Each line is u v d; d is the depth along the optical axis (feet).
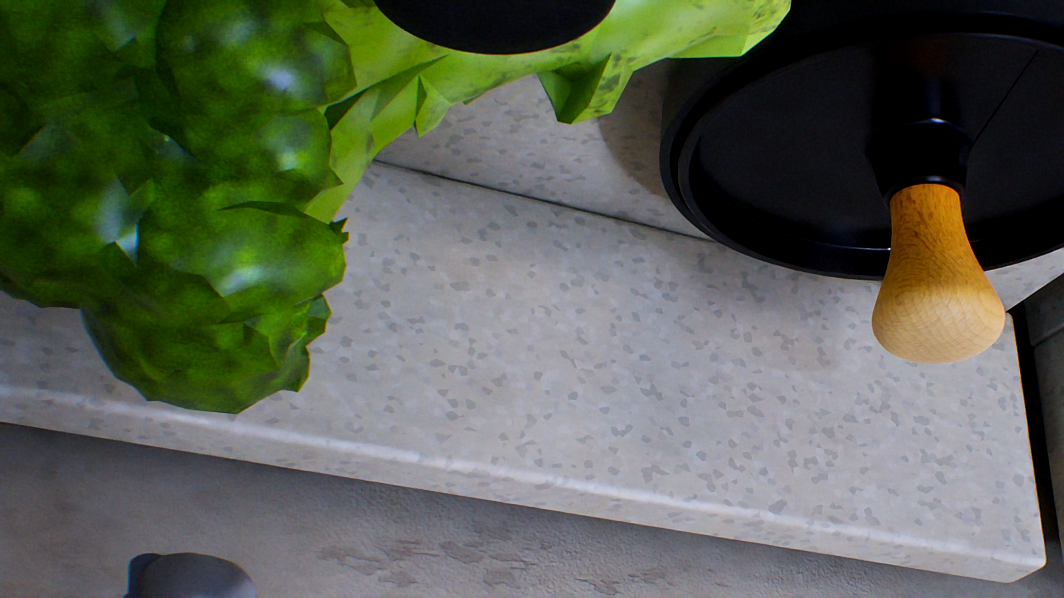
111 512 1.608
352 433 1.588
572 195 1.812
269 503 1.683
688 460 1.747
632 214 1.848
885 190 1.607
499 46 0.833
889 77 1.553
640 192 1.813
